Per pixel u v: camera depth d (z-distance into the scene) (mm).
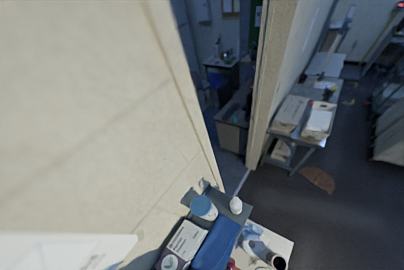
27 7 103
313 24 1247
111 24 145
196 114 318
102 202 219
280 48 756
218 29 2541
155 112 233
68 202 179
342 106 2702
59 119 141
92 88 153
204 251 495
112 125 185
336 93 1637
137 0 155
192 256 459
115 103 178
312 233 1603
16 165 130
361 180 1875
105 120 176
